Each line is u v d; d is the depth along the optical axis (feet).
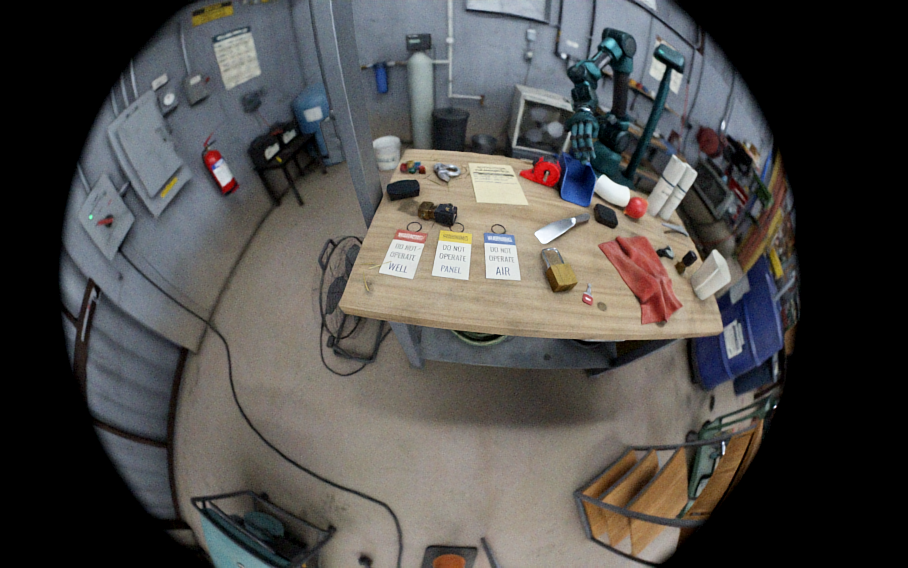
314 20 0.587
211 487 1.788
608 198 1.832
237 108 3.572
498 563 1.528
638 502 0.964
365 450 2.995
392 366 3.816
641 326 1.187
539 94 4.558
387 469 2.821
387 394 3.547
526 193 1.917
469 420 3.278
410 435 3.163
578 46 3.495
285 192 6.814
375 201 1.808
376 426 3.238
